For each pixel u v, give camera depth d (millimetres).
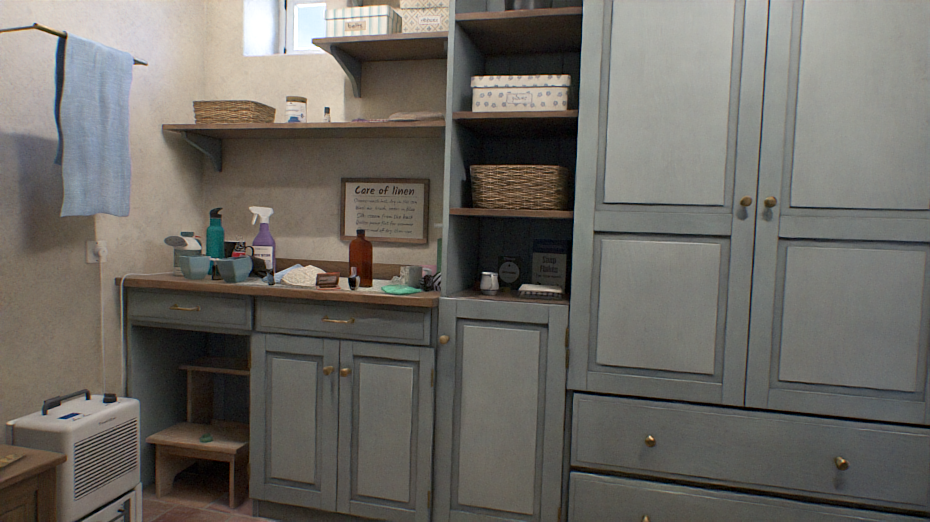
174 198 2652
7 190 1942
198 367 2550
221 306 2265
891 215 1715
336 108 2639
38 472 1629
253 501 2303
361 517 2194
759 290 1804
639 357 1907
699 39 1814
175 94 2628
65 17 2109
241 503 2411
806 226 1763
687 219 1846
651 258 1883
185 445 2362
